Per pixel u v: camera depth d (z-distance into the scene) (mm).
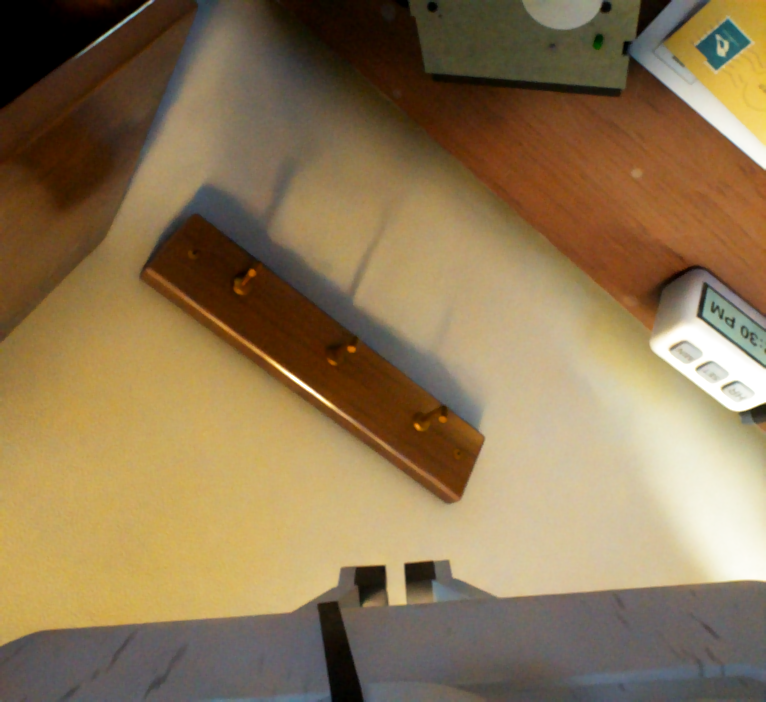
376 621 169
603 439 521
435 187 523
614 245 522
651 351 589
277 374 392
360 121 507
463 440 434
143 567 328
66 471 325
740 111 411
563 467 489
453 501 420
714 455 583
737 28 381
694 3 382
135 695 147
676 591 173
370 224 477
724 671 142
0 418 319
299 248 439
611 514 497
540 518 462
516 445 474
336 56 518
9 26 274
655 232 500
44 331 342
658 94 429
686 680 142
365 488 403
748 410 578
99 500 328
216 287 383
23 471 316
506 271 531
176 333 377
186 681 150
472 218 532
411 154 522
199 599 336
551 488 477
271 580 356
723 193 459
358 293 450
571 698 139
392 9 455
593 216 511
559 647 152
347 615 173
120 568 323
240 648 162
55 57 277
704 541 539
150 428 352
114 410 346
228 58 464
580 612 166
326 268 444
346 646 143
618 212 500
